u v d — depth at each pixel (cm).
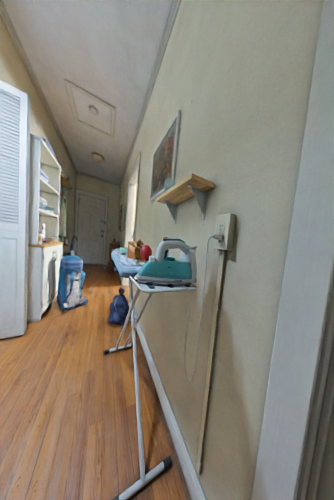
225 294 52.1
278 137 38.4
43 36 136.3
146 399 98.1
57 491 59.2
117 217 505.3
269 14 42.3
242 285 46.0
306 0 34.2
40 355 119.9
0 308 127.1
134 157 261.4
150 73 154.0
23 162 125.4
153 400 98.1
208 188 60.9
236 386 46.1
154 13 113.1
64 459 67.7
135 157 251.1
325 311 27.5
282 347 33.6
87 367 115.2
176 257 89.0
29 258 153.1
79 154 338.0
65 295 191.8
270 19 42.0
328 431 32.0
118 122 226.4
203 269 64.3
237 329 46.8
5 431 73.9
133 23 119.9
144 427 83.3
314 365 28.5
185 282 51.4
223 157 56.5
